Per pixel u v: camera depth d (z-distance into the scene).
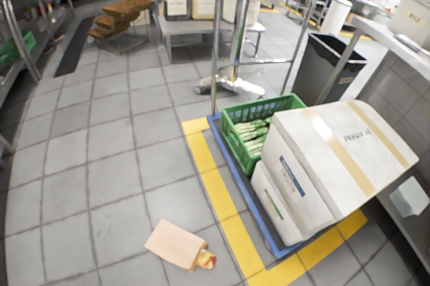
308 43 1.238
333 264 0.873
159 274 0.682
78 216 0.706
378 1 6.091
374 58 3.178
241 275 0.763
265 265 0.811
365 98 1.405
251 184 0.848
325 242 0.938
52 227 0.628
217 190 0.982
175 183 0.947
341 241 0.958
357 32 0.778
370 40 4.137
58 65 1.265
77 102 1.086
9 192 0.604
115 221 0.754
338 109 0.625
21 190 0.645
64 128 0.944
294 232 0.619
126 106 1.172
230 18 1.587
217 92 1.466
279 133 0.537
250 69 1.794
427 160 1.099
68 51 1.417
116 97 1.199
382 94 1.270
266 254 0.842
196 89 1.369
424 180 1.098
